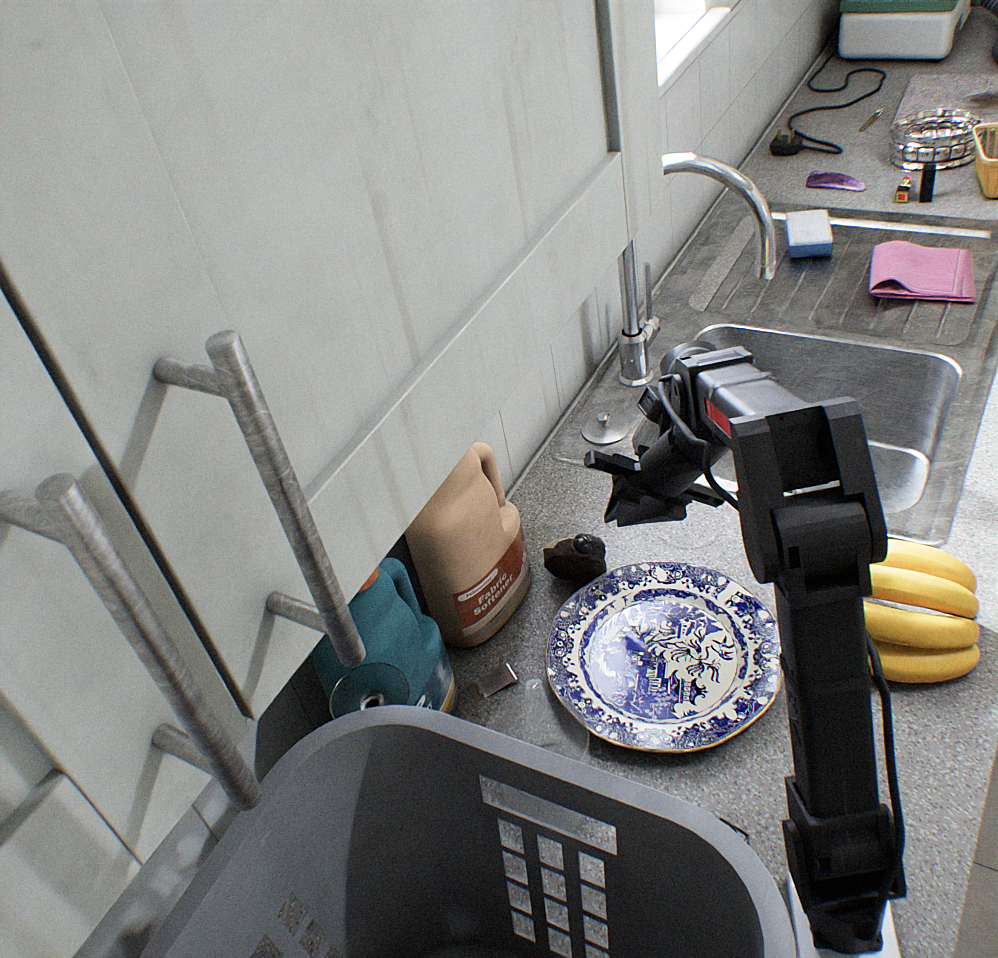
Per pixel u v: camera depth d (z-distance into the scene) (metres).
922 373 1.395
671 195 1.622
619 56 0.615
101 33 0.299
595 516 1.254
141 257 0.329
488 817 0.762
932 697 0.977
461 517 1.013
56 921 0.359
